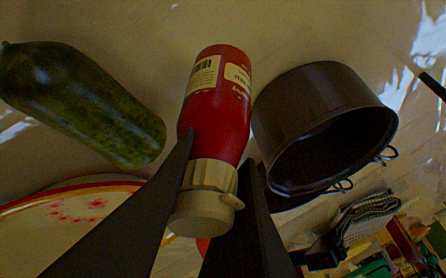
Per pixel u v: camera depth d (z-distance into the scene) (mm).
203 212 87
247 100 134
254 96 302
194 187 93
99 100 183
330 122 390
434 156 739
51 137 239
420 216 1432
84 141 191
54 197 221
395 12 295
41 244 306
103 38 198
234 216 97
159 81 242
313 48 286
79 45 195
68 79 164
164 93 253
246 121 124
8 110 207
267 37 254
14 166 245
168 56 228
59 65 162
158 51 221
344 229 715
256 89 295
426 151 682
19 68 150
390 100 426
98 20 188
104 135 194
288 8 241
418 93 447
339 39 291
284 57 279
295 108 252
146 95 246
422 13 313
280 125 254
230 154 109
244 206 97
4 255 274
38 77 153
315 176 346
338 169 349
